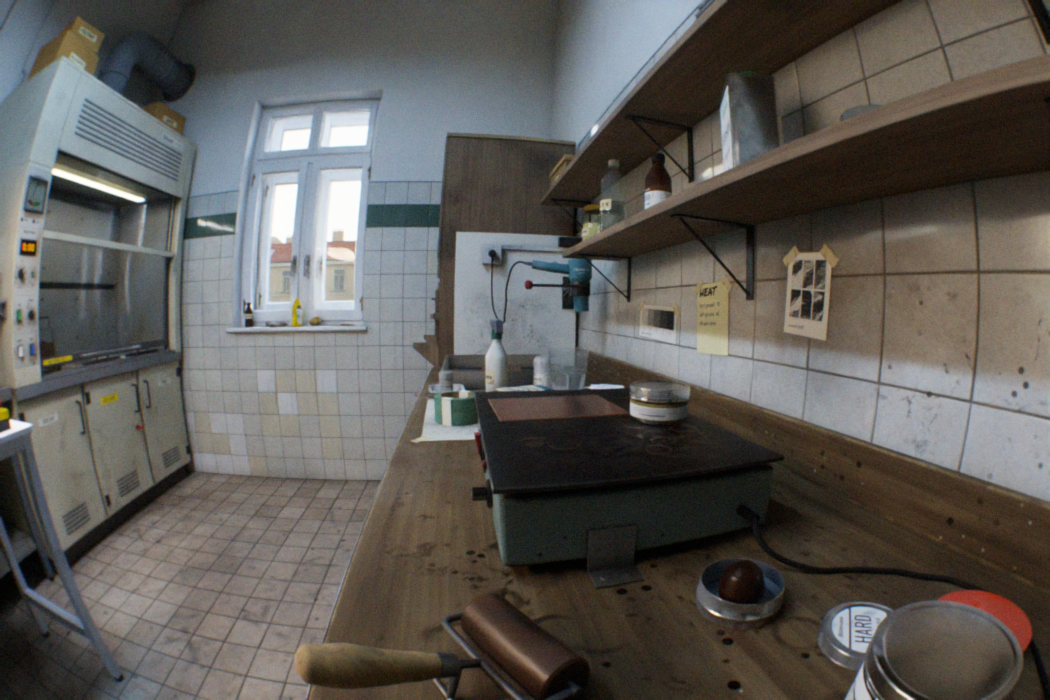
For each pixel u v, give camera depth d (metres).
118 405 1.421
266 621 1.133
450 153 1.835
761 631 0.297
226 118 2.082
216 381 2.280
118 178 1.318
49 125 0.565
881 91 0.455
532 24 2.644
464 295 1.862
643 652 0.285
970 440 0.371
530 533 0.385
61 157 0.780
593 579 0.387
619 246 1.179
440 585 0.363
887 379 0.506
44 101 0.470
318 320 2.531
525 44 2.653
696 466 0.430
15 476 0.544
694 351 1.035
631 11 1.330
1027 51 0.214
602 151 1.209
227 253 2.227
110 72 1.020
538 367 1.342
